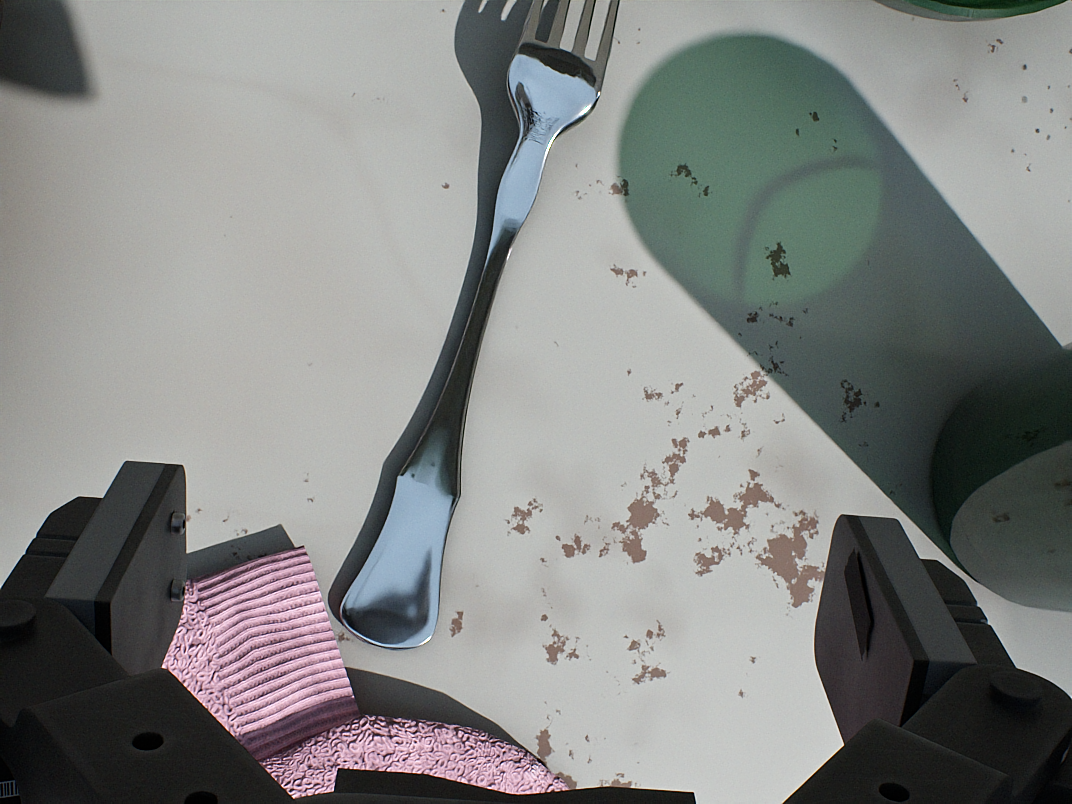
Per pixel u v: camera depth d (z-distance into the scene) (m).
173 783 0.111
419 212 0.341
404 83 0.344
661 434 0.346
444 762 0.311
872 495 0.354
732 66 0.362
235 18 0.338
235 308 0.329
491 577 0.333
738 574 0.345
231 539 0.322
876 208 0.365
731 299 0.354
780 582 0.347
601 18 0.356
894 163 0.368
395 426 0.333
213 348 0.327
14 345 0.319
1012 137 0.375
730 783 0.338
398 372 0.335
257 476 0.325
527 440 0.339
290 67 0.339
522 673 0.332
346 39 0.343
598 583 0.338
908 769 0.121
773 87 0.363
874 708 0.162
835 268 0.360
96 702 0.120
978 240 0.369
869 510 0.354
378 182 0.340
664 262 0.351
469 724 0.328
